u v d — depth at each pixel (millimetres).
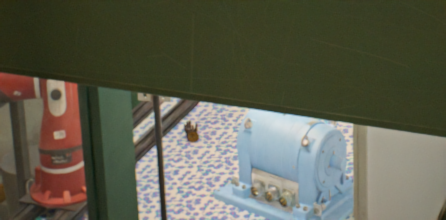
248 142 3263
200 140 3702
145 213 3253
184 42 462
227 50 455
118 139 1701
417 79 428
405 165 2768
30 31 489
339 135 3212
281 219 3178
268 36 447
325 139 3156
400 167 2717
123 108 1713
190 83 466
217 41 456
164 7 461
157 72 471
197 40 459
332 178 3214
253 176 3281
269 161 3218
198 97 475
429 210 3093
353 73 437
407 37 425
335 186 3263
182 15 459
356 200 2454
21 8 487
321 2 434
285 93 451
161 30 464
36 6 484
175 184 3416
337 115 453
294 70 447
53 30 484
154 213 3252
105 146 1656
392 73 431
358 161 2433
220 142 3685
